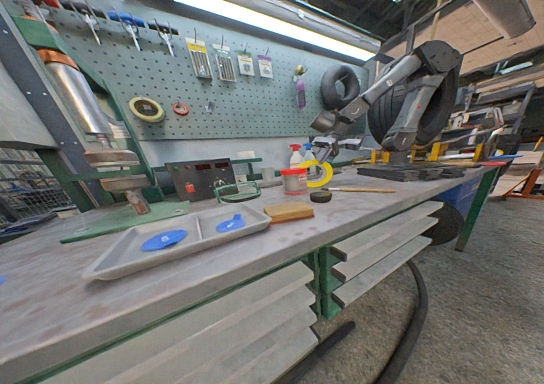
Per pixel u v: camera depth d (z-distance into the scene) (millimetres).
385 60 1113
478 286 771
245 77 707
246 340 185
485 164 534
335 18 706
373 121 744
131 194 322
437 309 684
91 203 607
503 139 1377
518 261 898
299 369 519
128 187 298
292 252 177
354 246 259
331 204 300
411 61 396
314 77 871
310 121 940
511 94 1526
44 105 479
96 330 105
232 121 733
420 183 392
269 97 784
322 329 654
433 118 907
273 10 596
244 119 756
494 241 1094
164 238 214
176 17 551
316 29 700
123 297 123
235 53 664
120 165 300
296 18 643
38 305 124
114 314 109
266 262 162
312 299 231
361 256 308
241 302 177
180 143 673
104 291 132
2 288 151
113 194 599
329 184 510
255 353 210
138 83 552
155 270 153
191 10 574
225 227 230
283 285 194
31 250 234
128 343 146
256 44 691
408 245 440
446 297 733
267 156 886
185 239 209
